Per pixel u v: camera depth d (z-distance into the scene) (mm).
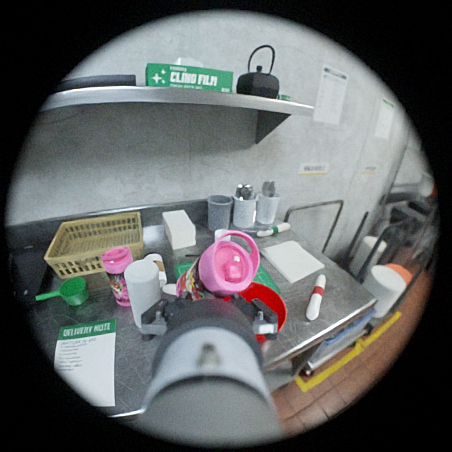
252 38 650
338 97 935
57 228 688
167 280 593
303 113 624
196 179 871
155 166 771
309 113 632
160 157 762
